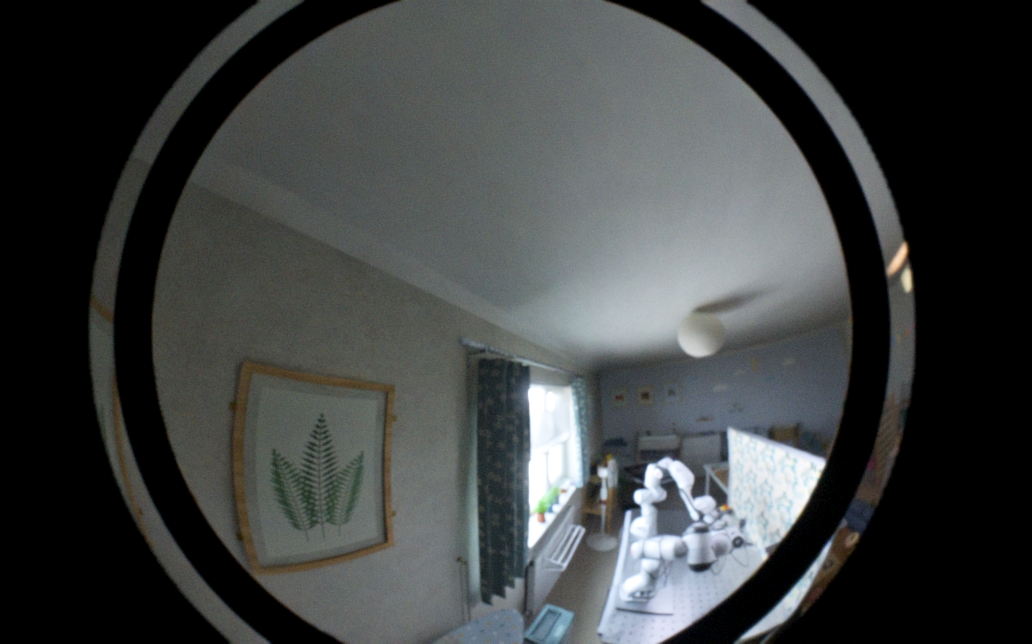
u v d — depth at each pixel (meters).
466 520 0.688
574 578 1.089
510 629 0.338
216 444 0.166
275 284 0.352
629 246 0.616
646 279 0.805
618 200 0.446
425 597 0.394
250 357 0.283
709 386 2.921
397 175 0.380
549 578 0.940
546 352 1.816
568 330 1.525
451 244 0.640
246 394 0.251
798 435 1.243
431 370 0.758
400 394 0.626
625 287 0.887
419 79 0.189
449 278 0.842
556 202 0.478
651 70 0.138
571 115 0.261
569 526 1.395
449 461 0.718
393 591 0.333
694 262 0.640
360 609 0.221
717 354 2.942
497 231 0.590
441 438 0.718
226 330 0.238
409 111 0.244
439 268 0.769
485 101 0.243
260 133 0.155
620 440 3.135
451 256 0.702
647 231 0.536
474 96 0.233
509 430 0.879
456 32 0.119
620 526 1.763
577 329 1.502
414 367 0.697
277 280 0.356
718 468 1.459
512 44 0.143
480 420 0.826
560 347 2.039
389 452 0.520
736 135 0.172
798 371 1.658
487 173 0.400
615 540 1.505
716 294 0.862
